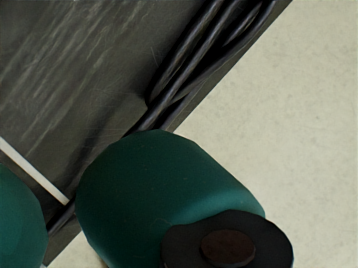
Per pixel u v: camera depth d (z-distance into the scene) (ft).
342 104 1.876
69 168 1.637
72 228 1.836
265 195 1.838
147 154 0.413
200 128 1.918
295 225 1.803
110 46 1.460
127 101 1.645
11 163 1.453
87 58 1.426
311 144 1.858
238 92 1.931
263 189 1.843
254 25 1.791
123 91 1.605
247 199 0.398
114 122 1.660
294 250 1.784
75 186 1.710
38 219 0.359
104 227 0.406
